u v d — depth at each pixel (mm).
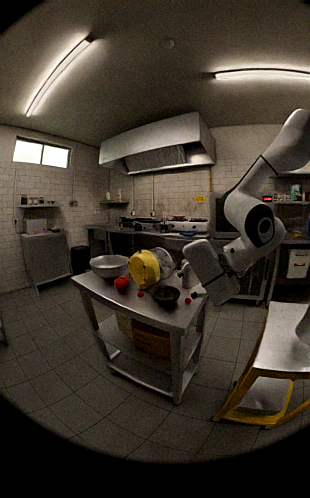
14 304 1053
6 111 850
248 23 388
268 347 294
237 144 2177
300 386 300
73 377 523
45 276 1647
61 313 1293
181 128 1662
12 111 929
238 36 560
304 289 1638
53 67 666
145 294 566
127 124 2178
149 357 518
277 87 1069
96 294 537
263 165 376
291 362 200
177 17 443
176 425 268
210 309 1658
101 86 1196
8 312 852
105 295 529
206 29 550
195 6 320
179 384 425
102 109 1655
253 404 251
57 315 1232
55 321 1119
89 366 698
